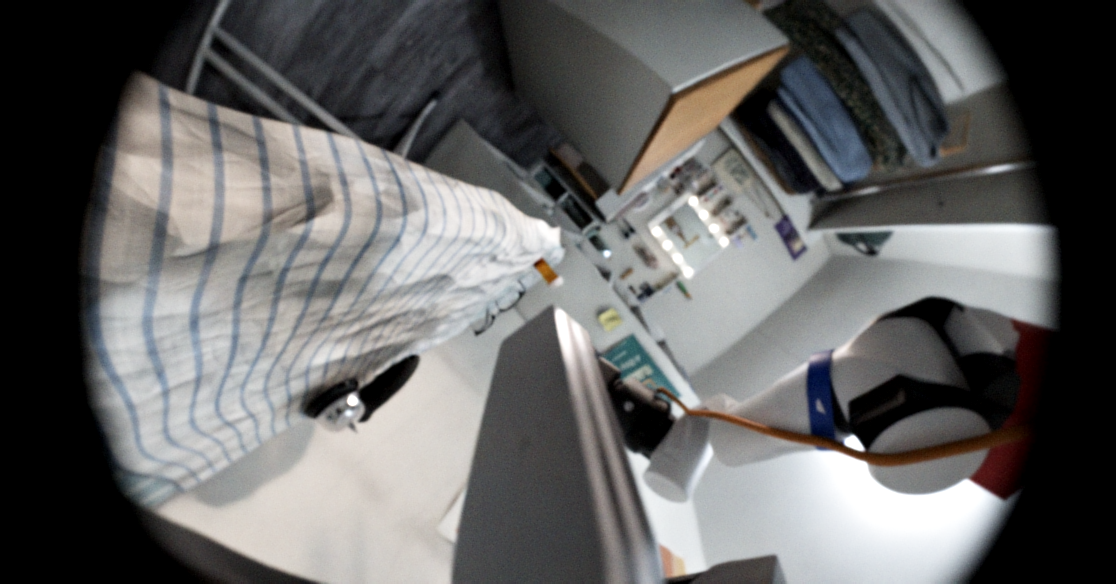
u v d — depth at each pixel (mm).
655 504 849
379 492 276
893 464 55
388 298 199
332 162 97
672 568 589
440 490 360
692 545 790
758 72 587
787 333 1648
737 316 2101
